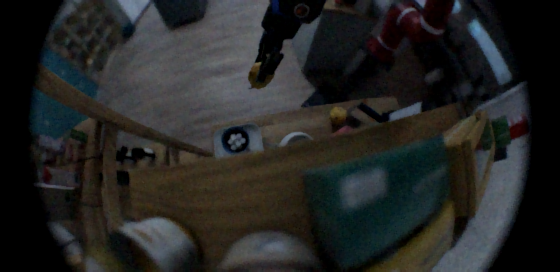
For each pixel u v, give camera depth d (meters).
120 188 0.438
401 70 1.953
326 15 0.873
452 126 0.180
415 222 0.064
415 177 0.073
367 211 0.066
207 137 1.387
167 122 1.387
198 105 1.471
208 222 0.115
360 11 0.851
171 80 1.535
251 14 1.979
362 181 0.070
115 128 0.236
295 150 0.142
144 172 0.119
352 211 0.066
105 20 1.117
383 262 0.064
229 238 0.113
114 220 0.157
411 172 0.074
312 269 0.063
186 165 0.128
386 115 0.545
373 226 0.064
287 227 0.121
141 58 1.622
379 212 0.066
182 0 1.370
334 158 0.142
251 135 0.512
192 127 1.400
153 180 0.119
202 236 0.110
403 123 0.163
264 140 0.516
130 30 1.664
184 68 1.595
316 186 0.096
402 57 2.084
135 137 1.292
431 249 0.055
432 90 1.973
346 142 0.148
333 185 0.069
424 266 0.051
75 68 0.672
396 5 0.373
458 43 1.246
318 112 0.563
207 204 0.120
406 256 0.056
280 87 1.601
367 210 0.066
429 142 0.082
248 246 0.088
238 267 0.061
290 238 0.105
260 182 0.131
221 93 1.529
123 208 0.411
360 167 0.073
